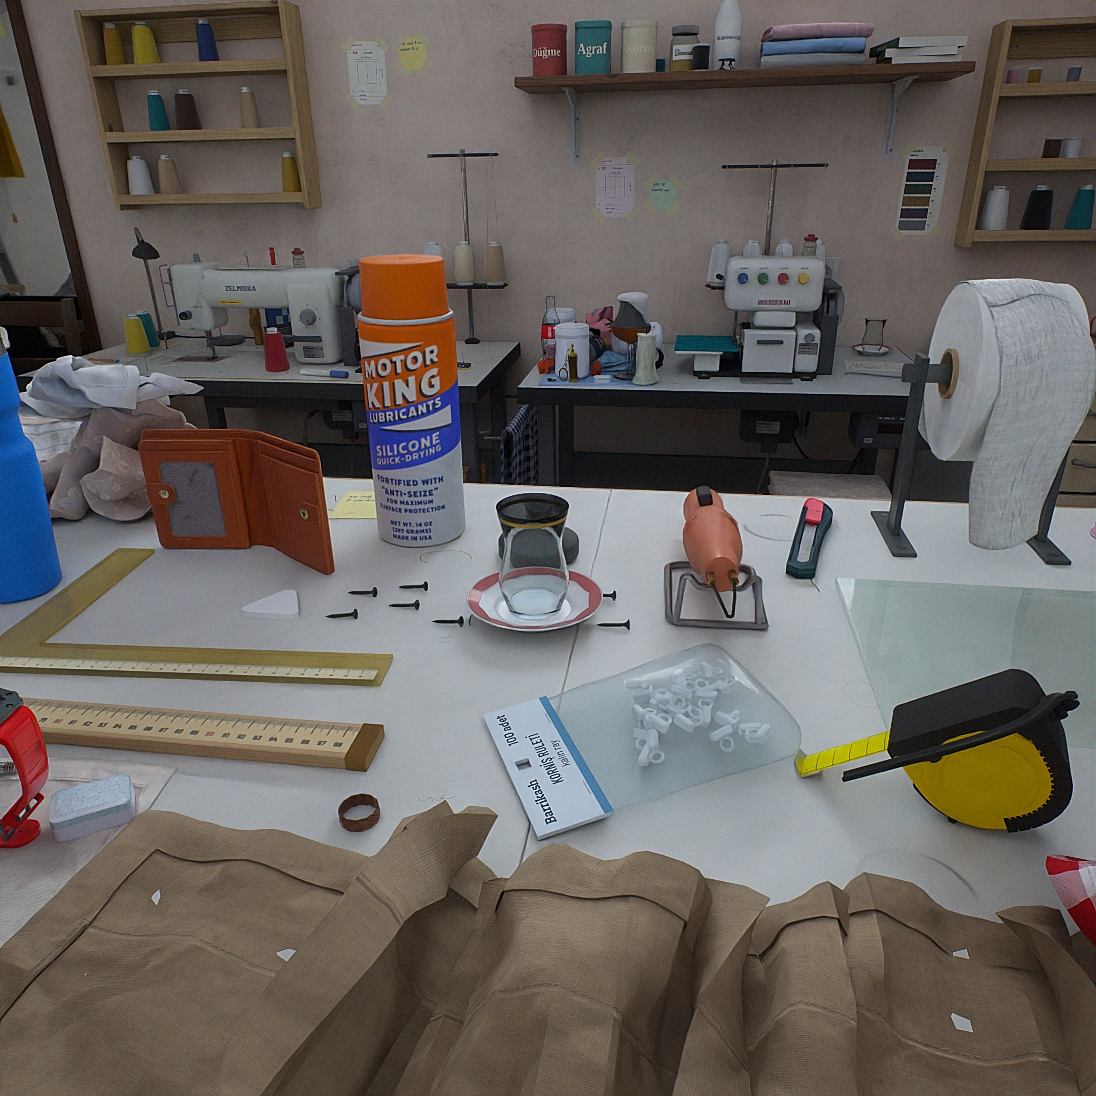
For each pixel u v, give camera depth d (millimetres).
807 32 1864
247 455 725
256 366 2163
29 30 2304
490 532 784
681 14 2048
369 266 662
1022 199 2097
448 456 732
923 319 2249
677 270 2296
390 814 441
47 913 373
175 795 457
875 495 1859
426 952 349
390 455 719
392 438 711
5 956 352
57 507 806
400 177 2310
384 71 2205
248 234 2443
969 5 1951
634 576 694
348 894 311
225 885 388
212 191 2407
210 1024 332
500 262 2248
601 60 1983
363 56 2198
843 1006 307
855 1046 297
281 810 445
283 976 284
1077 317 622
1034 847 412
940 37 1825
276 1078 251
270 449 701
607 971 304
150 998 336
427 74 2192
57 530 806
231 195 2310
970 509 675
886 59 1888
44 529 669
